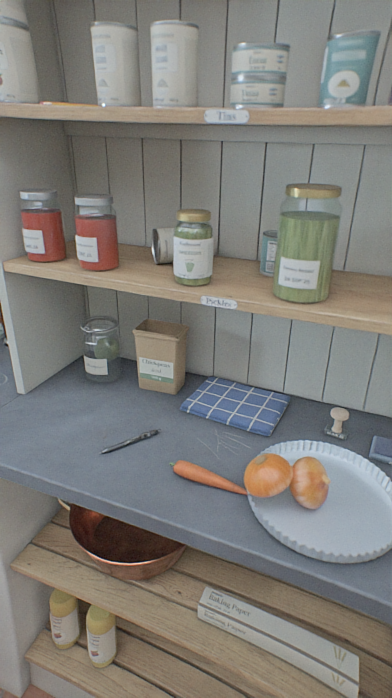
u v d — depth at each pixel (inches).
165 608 41.10
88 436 38.72
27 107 32.03
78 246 36.35
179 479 34.19
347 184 35.78
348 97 25.28
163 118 28.63
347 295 32.76
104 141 42.28
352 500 32.49
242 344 45.18
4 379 47.10
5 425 39.96
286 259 30.06
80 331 51.04
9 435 38.69
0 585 45.74
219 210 40.75
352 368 41.70
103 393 44.97
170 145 40.01
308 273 29.79
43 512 48.49
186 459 36.25
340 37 24.49
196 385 46.70
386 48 31.84
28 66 33.14
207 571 44.49
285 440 38.74
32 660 50.56
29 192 36.48
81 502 33.38
